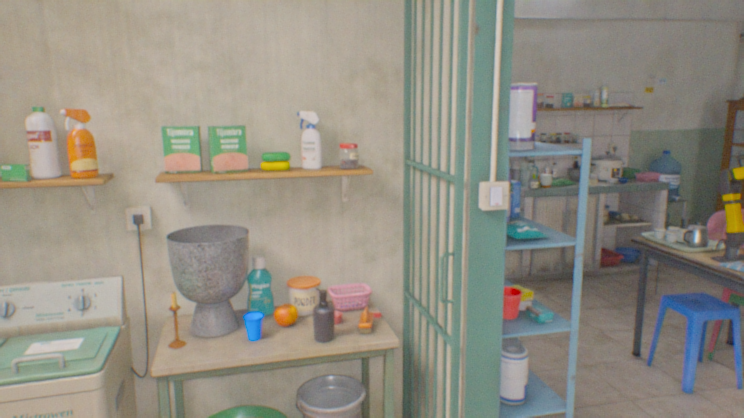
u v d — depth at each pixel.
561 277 5.014
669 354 3.593
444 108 1.958
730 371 3.384
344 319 2.194
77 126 1.941
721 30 5.530
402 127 2.339
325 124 2.259
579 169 5.146
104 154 2.085
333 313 1.989
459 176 1.760
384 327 2.117
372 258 2.418
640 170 5.289
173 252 1.960
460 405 1.967
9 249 2.071
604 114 5.395
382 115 2.309
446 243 1.902
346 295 2.239
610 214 5.444
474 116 1.733
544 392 2.242
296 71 2.193
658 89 5.491
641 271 3.457
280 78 2.183
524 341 3.771
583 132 5.377
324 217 2.332
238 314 2.253
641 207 5.308
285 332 2.080
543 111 5.235
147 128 2.103
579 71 5.253
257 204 2.255
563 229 4.887
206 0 2.069
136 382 2.275
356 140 2.302
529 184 4.761
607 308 4.343
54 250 2.108
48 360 1.744
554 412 2.116
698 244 3.181
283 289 2.349
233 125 2.108
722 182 2.965
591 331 3.929
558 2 5.072
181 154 2.065
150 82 2.076
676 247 3.188
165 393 1.858
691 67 5.531
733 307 3.155
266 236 2.288
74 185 1.925
